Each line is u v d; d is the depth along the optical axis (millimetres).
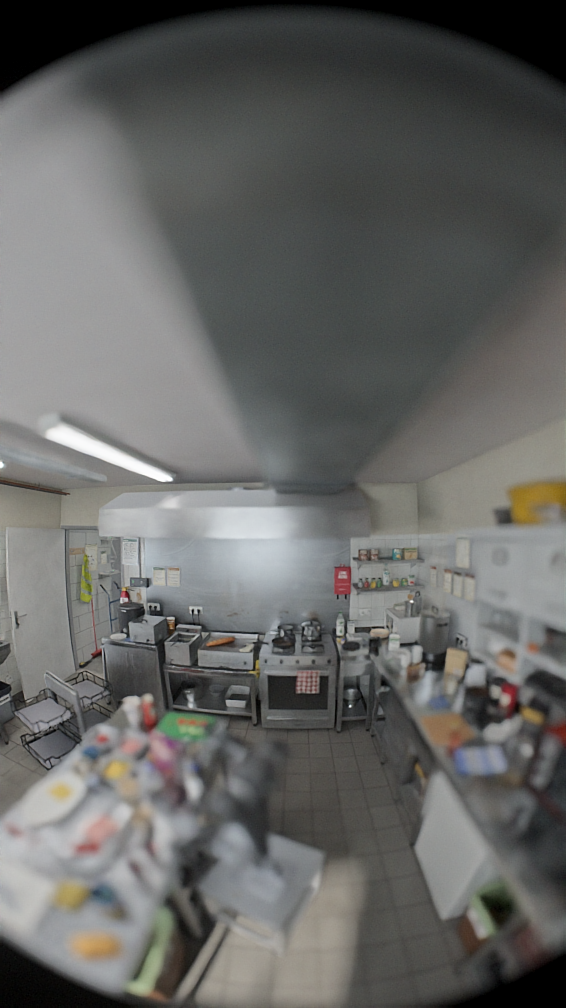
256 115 97
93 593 3943
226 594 3193
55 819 536
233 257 262
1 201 177
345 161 141
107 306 550
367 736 2348
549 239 162
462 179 135
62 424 1148
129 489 3283
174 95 68
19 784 1116
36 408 1021
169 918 418
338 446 1059
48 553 2919
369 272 284
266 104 88
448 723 1297
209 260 263
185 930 505
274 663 2517
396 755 1618
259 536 2322
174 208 181
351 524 2313
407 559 3014
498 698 1389
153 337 715
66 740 1711
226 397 652
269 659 2520
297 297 337
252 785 694
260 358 494
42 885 261
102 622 4096
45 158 147
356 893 783
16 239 270
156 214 184
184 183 155
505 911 393
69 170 188
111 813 674
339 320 385
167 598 3201
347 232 226
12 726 1710
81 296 491
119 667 2521
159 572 3213
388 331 402
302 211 201
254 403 692
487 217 167
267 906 549
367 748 2165
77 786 748
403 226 208
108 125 78
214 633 3055
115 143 97
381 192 168
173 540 3237
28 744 1547
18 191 178
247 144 125
